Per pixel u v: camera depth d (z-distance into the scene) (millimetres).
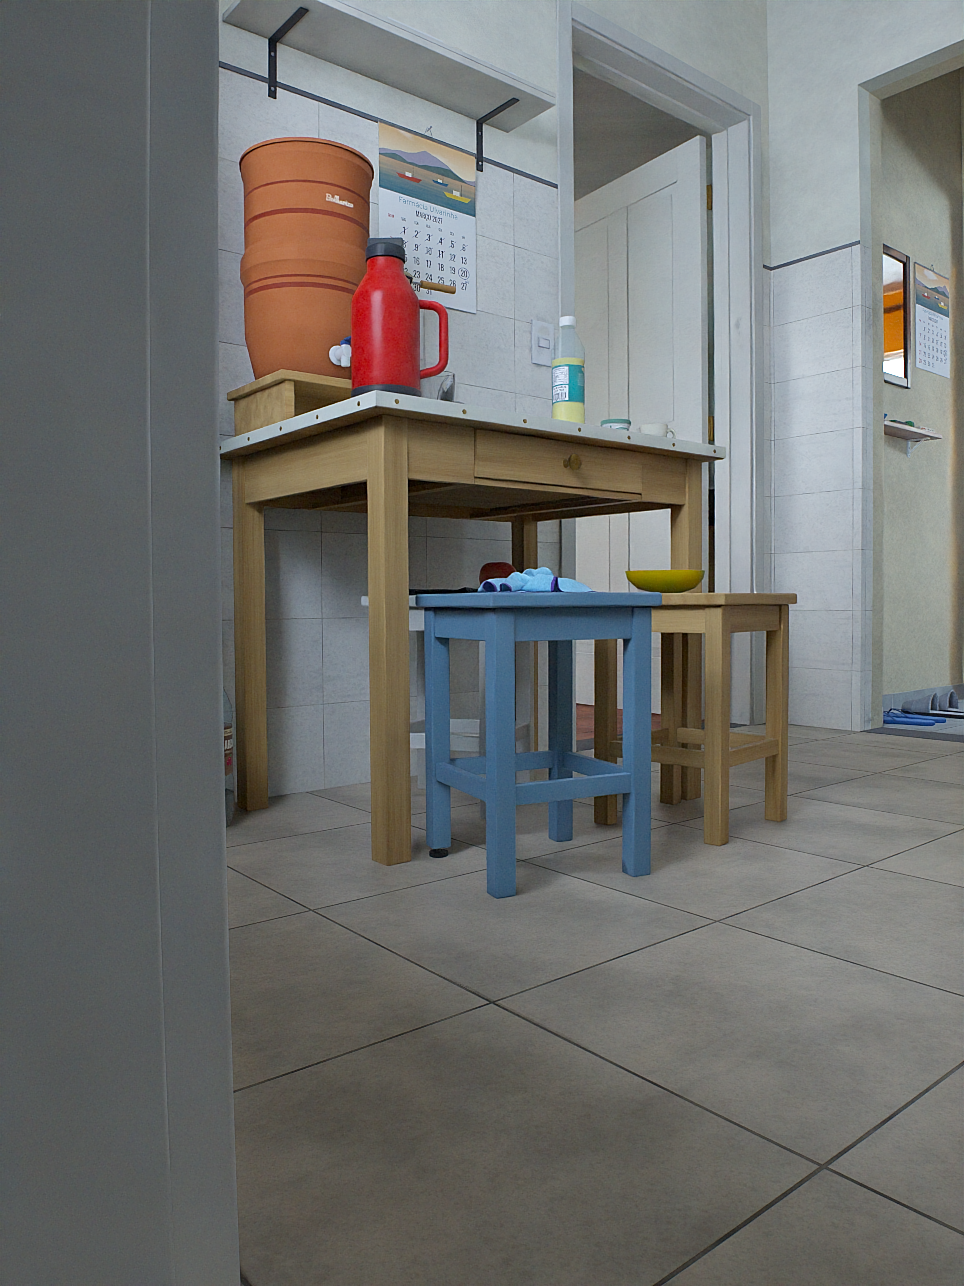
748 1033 934
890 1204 656
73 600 194
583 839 1715
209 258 221
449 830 1602
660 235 3456
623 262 3619
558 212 2610
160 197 213
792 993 1028
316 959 1142
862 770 2371
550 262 2602
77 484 194
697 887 1420
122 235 198
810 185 3136
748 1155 723
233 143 2004
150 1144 206
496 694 1361
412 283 2156
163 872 217
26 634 188
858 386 3032
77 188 191
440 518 2385
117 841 201
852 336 3041
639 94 3014
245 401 1913
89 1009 197
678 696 1999
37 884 190
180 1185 221
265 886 1439
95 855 198
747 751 1733
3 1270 187
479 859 1587
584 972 1097
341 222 1830
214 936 226
